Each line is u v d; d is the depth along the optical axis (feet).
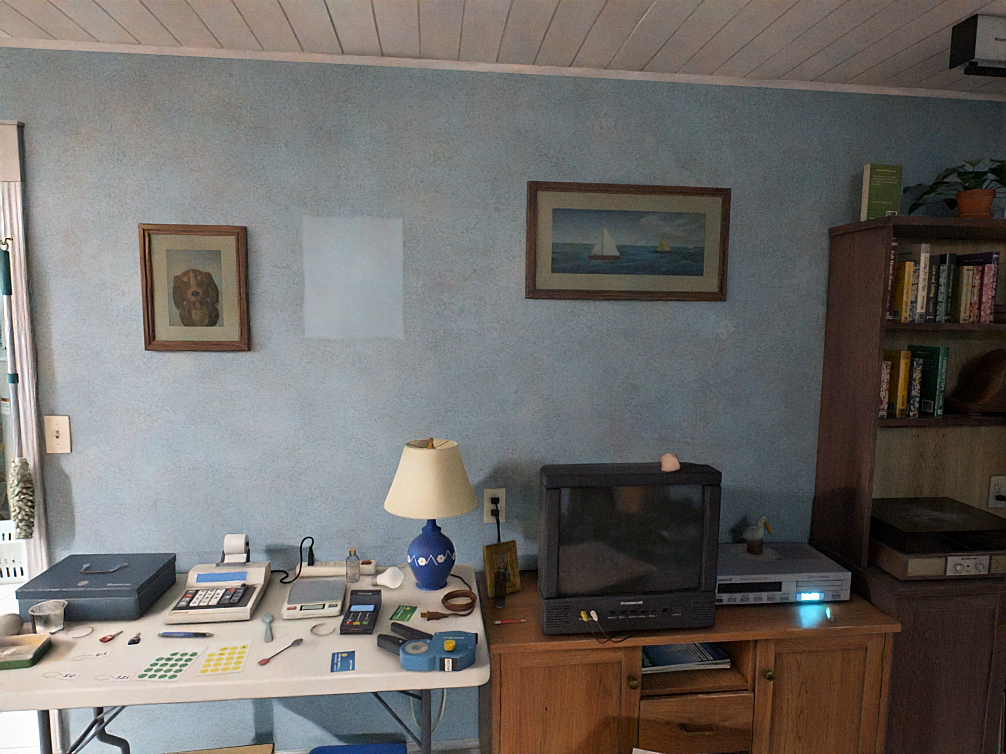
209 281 6.174
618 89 6.474
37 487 6.206
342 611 5.622
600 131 6.500
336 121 6.196
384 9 5.148
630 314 6.750
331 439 6.532
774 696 5.794
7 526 12.435
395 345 6.501
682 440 6.975
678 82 6.536
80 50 5.865
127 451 6.313
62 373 6.162
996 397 6.508
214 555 6.526
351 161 6.253
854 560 6.485
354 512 6.644
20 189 5.891
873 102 6.799
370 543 6.700
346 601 5.816
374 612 5.432
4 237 5.924
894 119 6.847
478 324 6.575
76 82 5.893
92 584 5.422
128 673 4.625
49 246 6.022
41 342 6.108
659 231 6.632
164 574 5.902
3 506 14.682
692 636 5.540
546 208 6.471
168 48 5.914
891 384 6.462
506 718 5.491
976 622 6.109
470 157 6.380
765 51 5.886
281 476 6.515
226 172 6.131
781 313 6.944
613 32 5.528
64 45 5.824
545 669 5.503
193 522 6.464
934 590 5.933
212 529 6.494
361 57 6.103
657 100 6.532
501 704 5.471
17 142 5.828
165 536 6.448
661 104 6.541
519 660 5.446
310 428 6.495
